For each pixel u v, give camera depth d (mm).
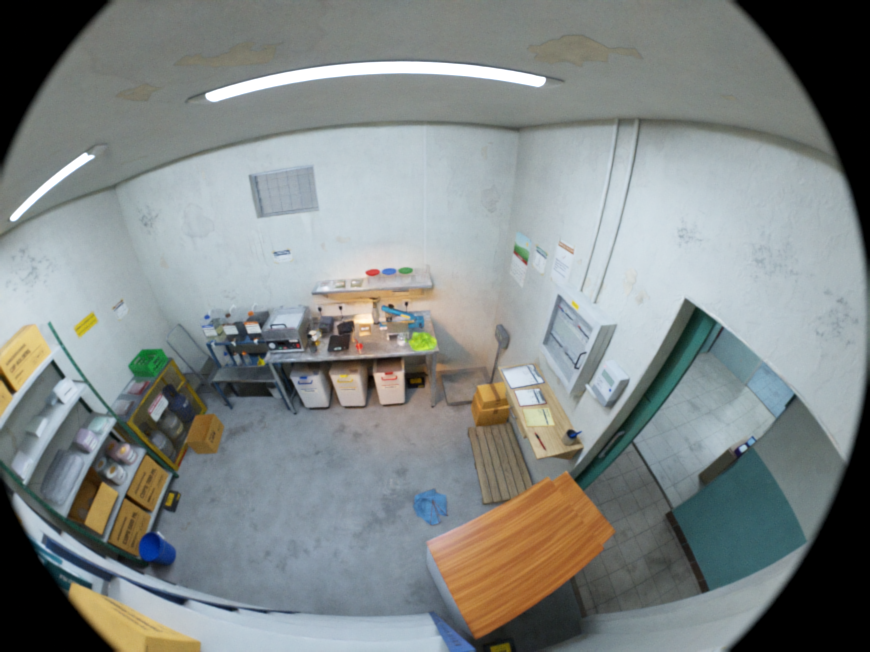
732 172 480
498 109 1227
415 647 345
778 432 782
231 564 1401
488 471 2158
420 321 2600
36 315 847
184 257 2141
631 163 906
